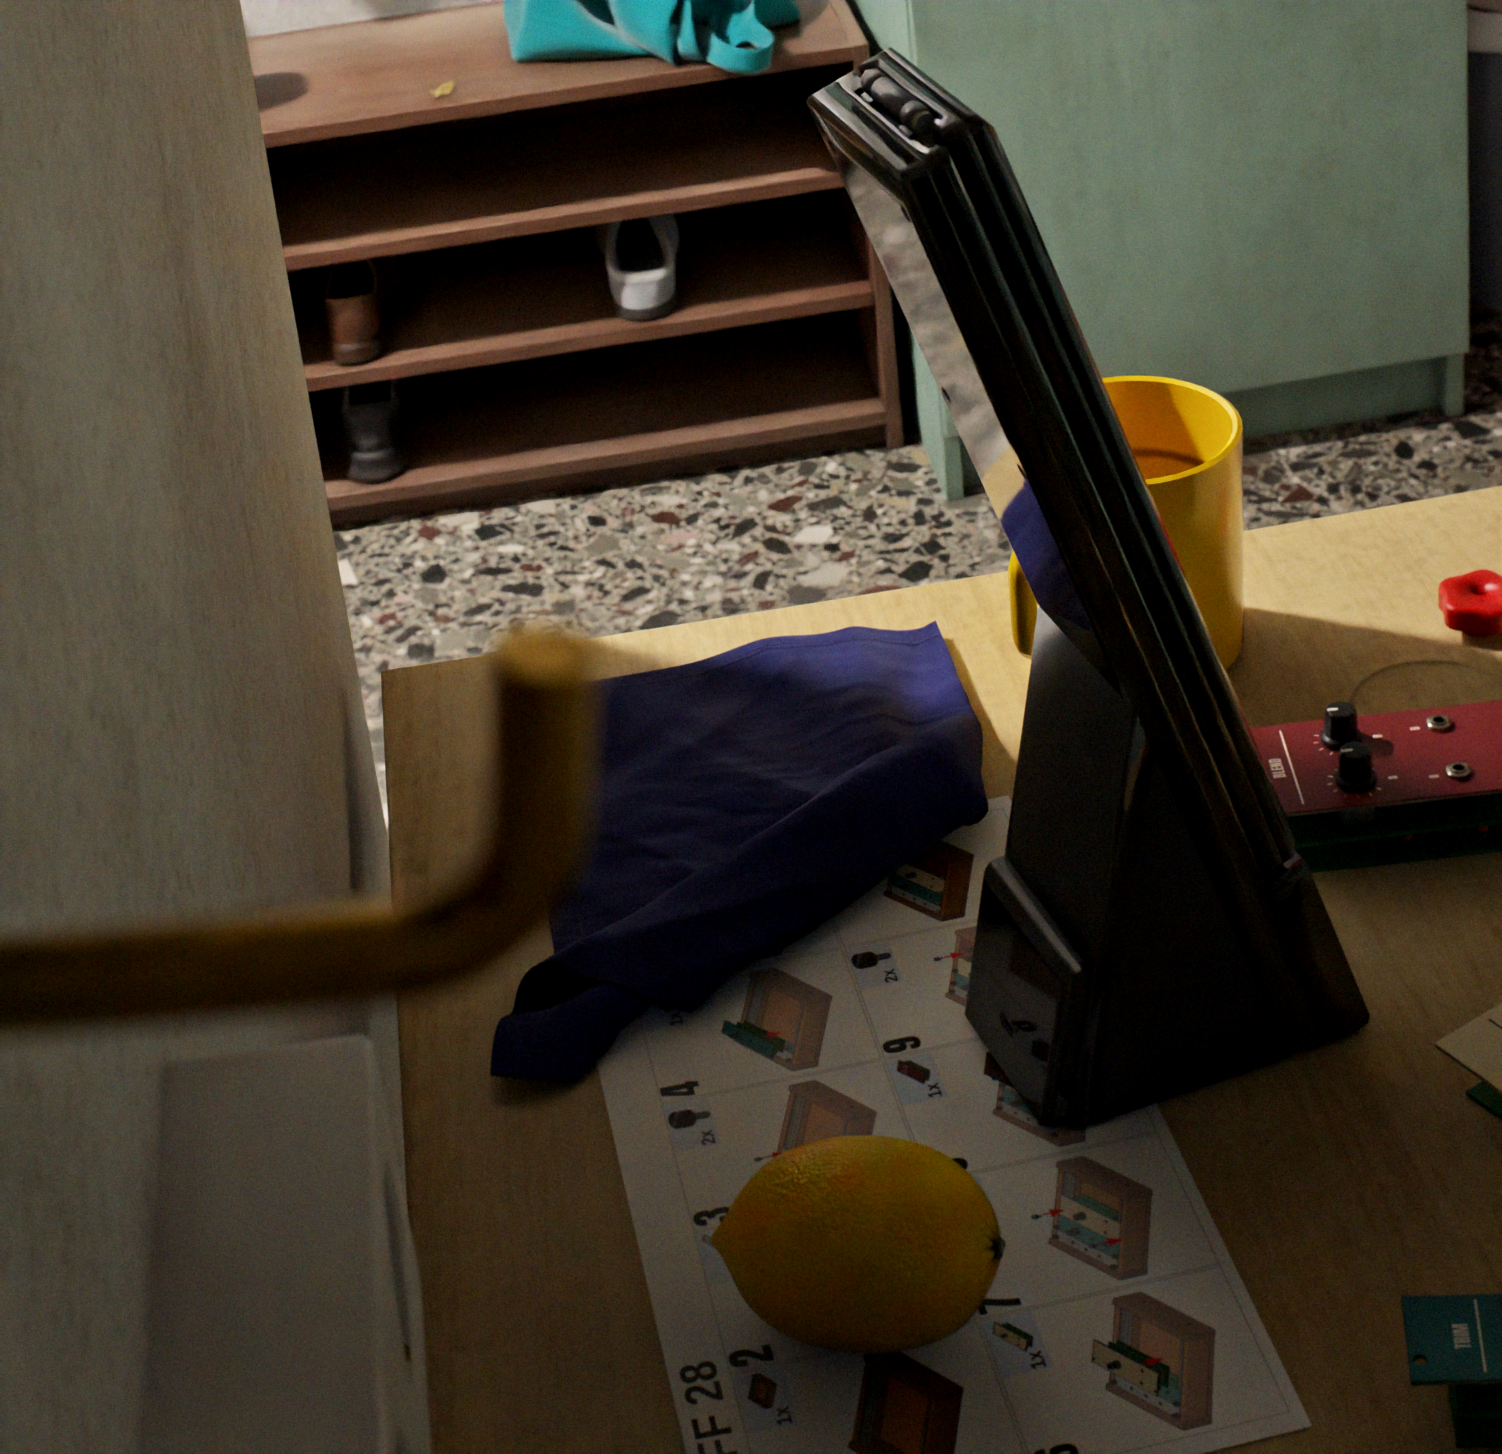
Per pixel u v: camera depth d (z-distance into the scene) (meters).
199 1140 0.498
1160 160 2.764
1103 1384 0.734
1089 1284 0.768
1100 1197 0.799
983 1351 0.750
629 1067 0.877
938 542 2.820
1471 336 3.079
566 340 2.930
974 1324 0.760
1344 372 2.867
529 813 0.150
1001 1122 0.834
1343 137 2.776
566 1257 0.804
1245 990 0.827
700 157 2.977
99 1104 0.446
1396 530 1.116
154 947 0.152
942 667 1.056
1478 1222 0.770
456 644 2.749
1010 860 0.861
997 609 1.100
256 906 0.704
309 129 2.816
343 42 3.029
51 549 0.486
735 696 1.054
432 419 3.092
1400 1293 0.750
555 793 0.149
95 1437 0.396
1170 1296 0.760
